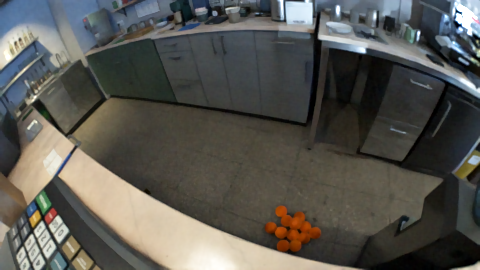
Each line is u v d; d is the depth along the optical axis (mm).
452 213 236
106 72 2225
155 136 1862
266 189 1283
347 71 1540
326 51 850
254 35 1158
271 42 1102
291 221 1000
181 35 1364
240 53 1300
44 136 468
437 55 612
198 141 1712
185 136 1786
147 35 1465
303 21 992
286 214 1131
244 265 174
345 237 933
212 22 1269
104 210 242
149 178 1499
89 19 1767
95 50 1940
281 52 1164
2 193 165
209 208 1247
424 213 408
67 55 2257
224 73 1497
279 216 1092
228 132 1730
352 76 1548
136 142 1850
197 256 188
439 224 280
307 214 1101
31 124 595
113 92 2550
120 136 1977
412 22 856
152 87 2036
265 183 1317
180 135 1808
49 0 1412
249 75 1414
